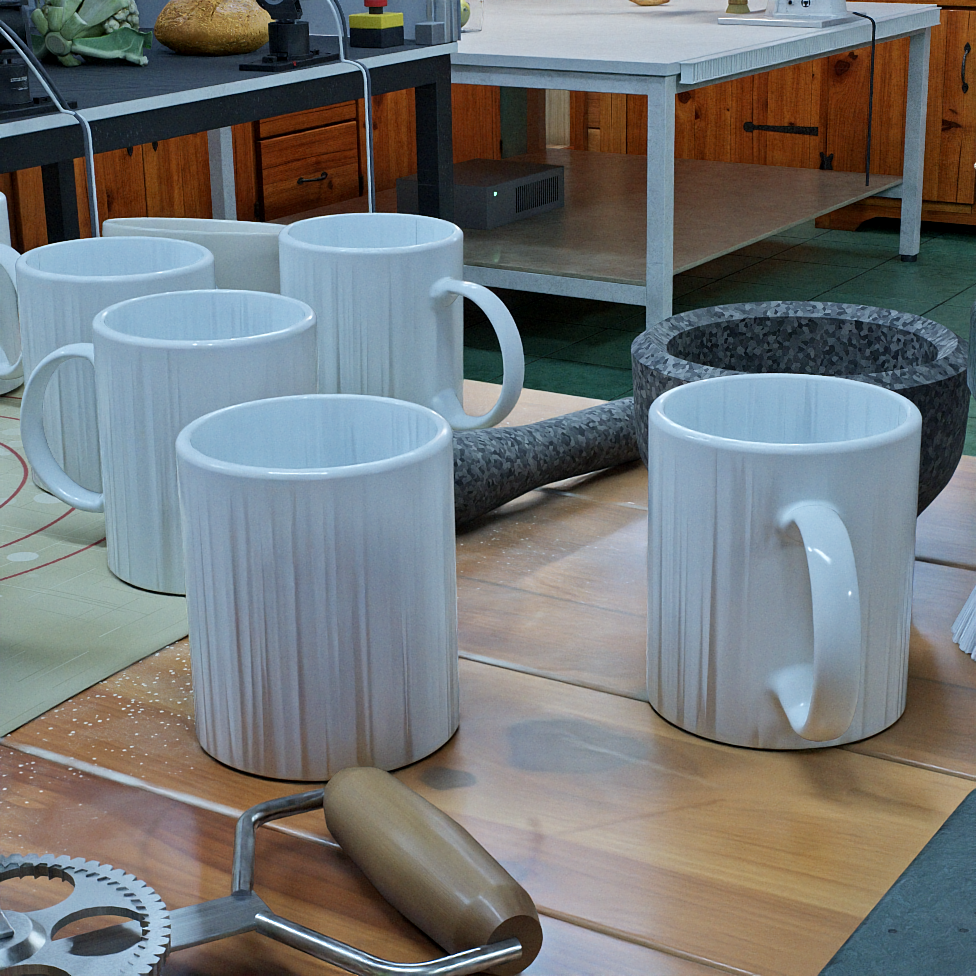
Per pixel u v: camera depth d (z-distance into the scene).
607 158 5.838
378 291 0.826
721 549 0.565
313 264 0.829
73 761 0.582
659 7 5.334
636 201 5.147
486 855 0.478
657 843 0.529
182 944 0.456
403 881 0.478
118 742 0.594
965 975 0.422
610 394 4.233
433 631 0.569
